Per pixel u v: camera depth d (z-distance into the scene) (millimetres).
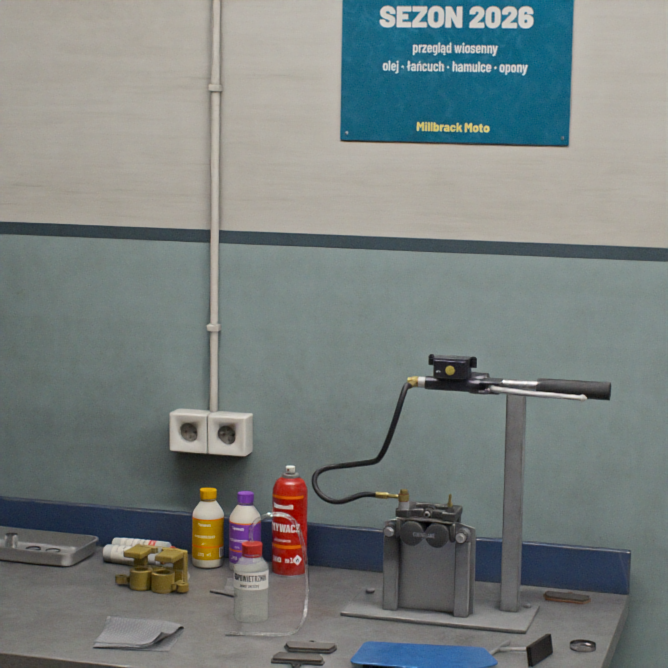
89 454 3383
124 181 3287
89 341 3351
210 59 3209
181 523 3311
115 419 3358
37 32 3294
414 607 2970
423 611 2954
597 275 3070
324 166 3177
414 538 2907
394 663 2662
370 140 3148
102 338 3343
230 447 3251
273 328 3246
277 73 3178
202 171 3242
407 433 3203
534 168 3074
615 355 3080
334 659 2724
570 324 3094
